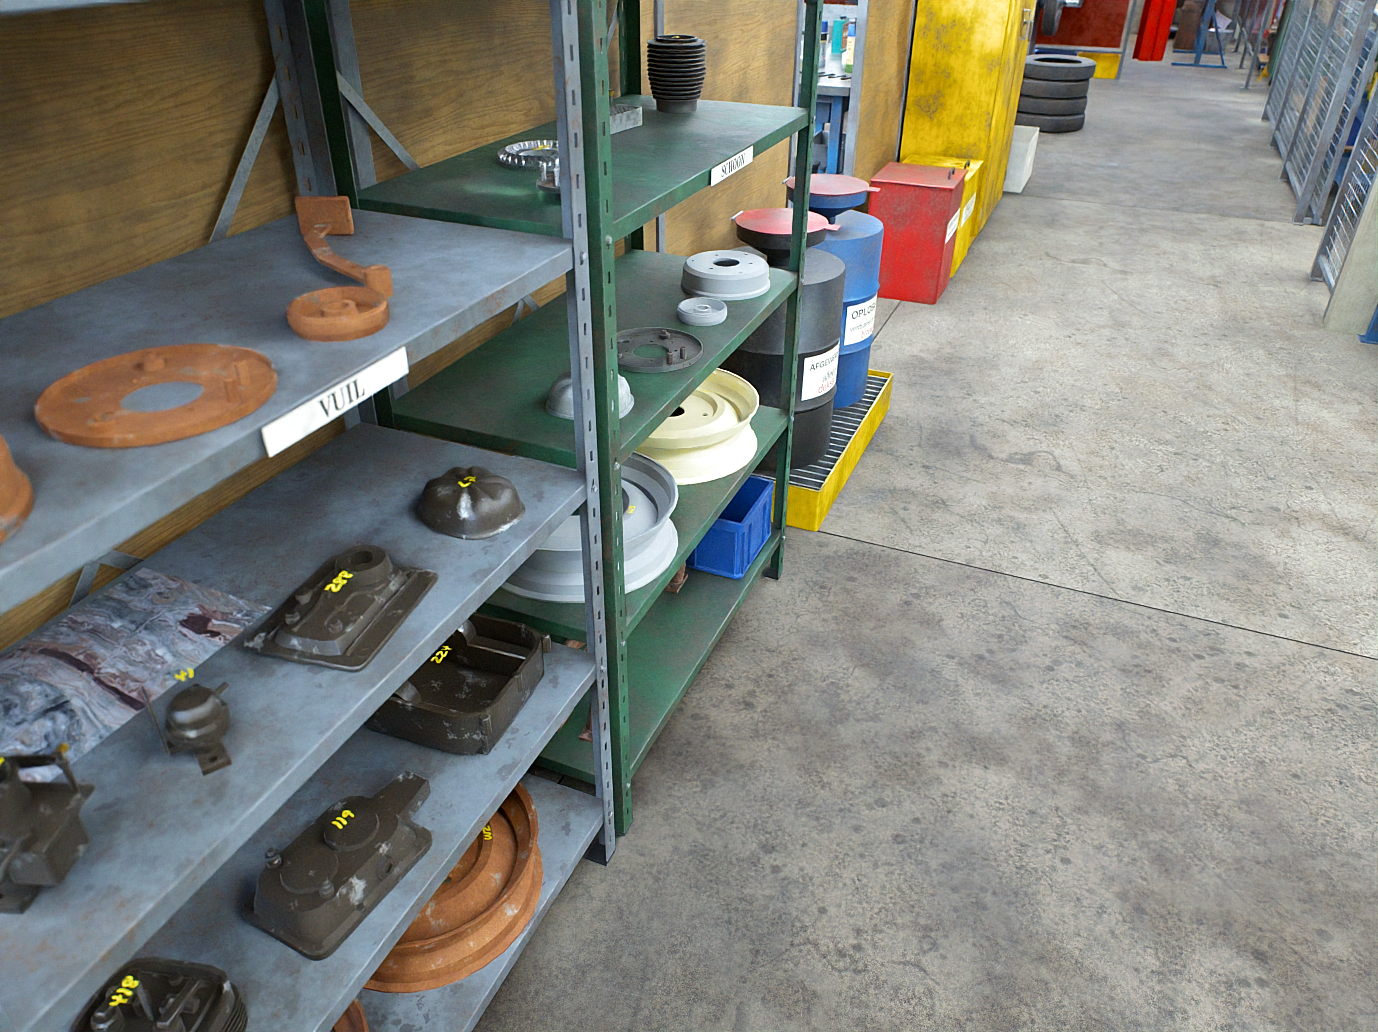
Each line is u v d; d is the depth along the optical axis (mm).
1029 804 2076
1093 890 1898
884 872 1931
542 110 2021
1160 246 5352
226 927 1259
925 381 3867
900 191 4386
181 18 1231
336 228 1334
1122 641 2529
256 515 1414
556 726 1590
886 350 4126
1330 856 1967
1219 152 7294
